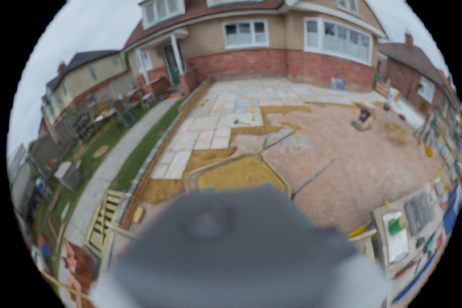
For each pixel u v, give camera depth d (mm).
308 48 3477
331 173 1614
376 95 4071
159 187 1740
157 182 1829
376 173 1433
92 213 1424
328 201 1341
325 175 1610
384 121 2423
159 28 3644
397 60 3803
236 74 5376
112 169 2215
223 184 1072
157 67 5023
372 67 3271
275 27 3784
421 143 1481
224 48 4573
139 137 2996
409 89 3761
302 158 1879
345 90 4013
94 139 3772
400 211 390
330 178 1562
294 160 1874
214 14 3338
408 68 3002
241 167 1214
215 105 3526
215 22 3765
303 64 4032
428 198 284
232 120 2790
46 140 2304
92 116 4274
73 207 1455
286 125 2542
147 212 1491
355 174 1517
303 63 4004
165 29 3605
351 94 3717
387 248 297
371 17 1445
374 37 2244
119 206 1443
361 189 1331
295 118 2730
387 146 1758
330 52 3170
